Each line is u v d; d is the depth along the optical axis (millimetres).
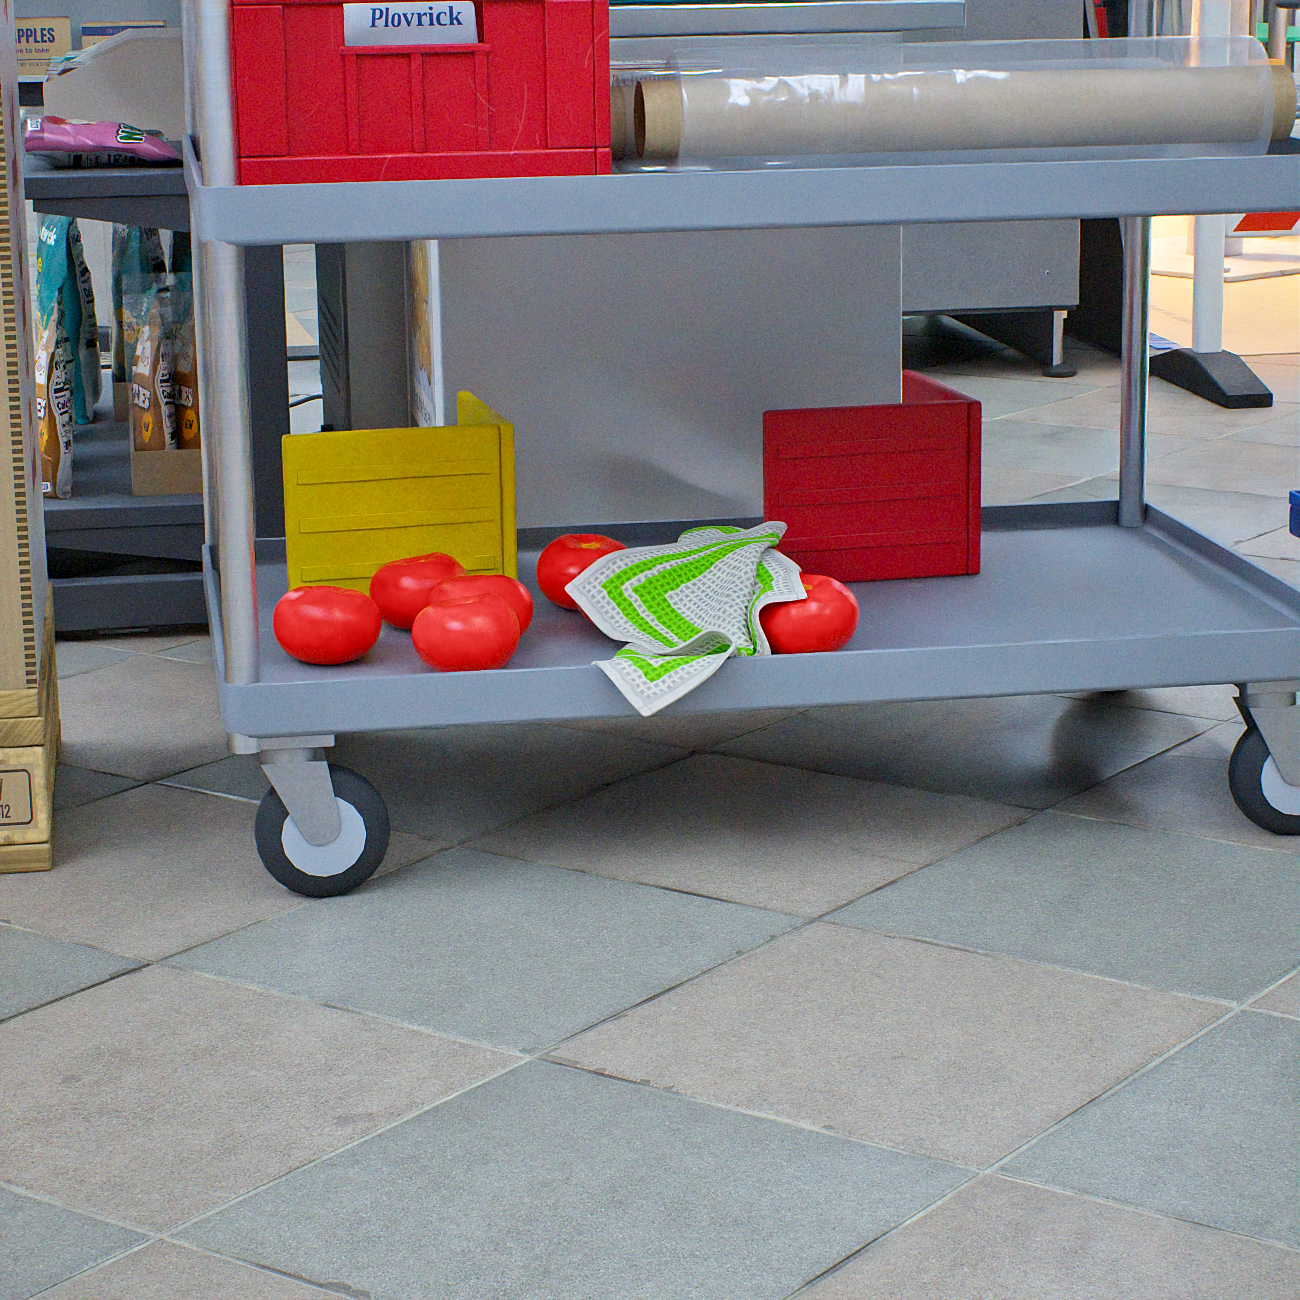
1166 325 5313
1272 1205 1775
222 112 2181
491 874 2398
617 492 2996
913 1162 1844
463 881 2382
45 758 2405
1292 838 2457
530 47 2276
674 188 2241
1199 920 2266
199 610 3184
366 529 2577
